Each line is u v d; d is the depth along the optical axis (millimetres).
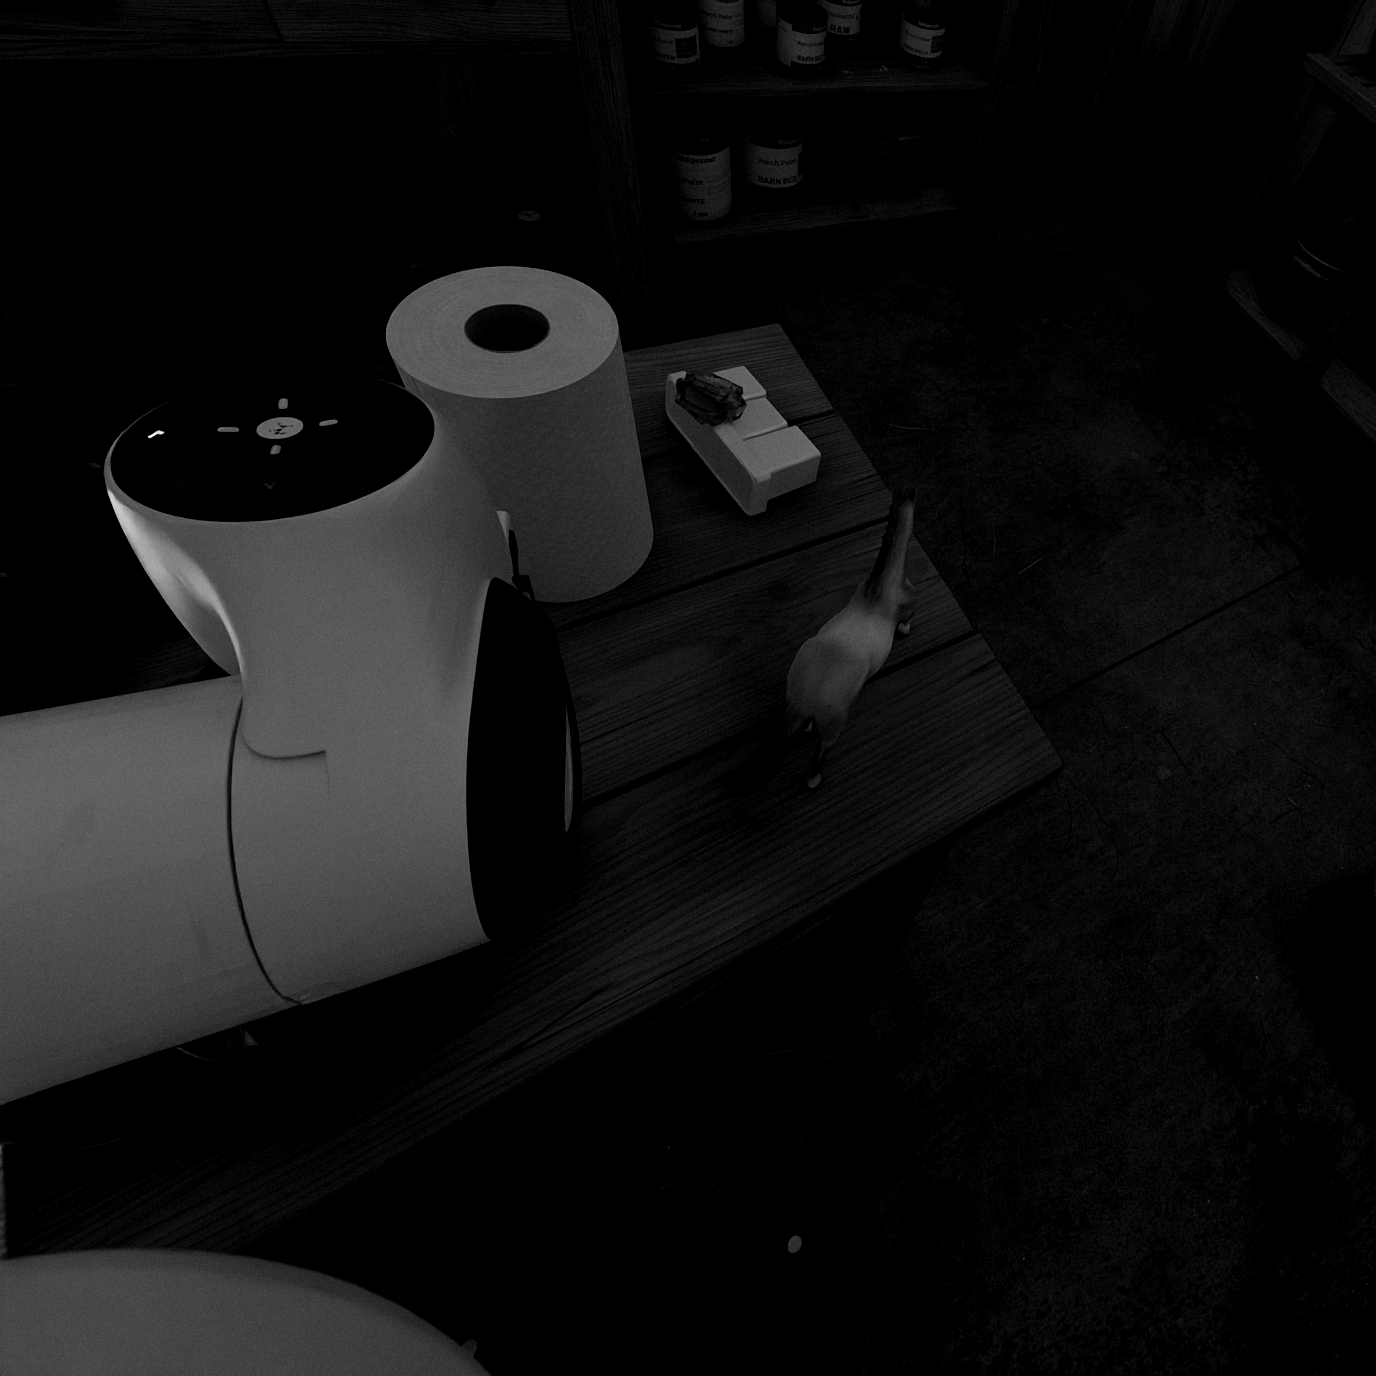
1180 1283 1172
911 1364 1051
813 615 721
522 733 250
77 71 1509
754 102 2128
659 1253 1041
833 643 573
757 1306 1036
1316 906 1564
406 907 224
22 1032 191
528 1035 501
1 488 515
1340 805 1709
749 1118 1154
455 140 1921
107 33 1067
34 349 1264
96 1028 199
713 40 1875
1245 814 1639
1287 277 2211
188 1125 442
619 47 1402
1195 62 2902
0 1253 400
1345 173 2580
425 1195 1027
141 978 199
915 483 1922
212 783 210
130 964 198
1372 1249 1258
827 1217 1104
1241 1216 1239
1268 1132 1315
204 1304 86
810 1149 1151
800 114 2151
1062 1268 1147
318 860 213
